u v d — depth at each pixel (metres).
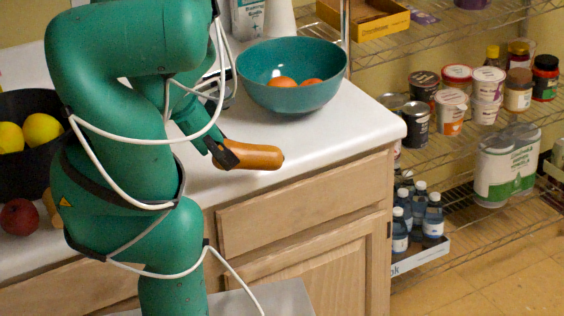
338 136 1.712
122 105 0.921
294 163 1.646
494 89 2.329
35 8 1.897
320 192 1.723
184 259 1.099
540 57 2.459
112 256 1.109
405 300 2.621
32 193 1.561
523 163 2.686
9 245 1.464
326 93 1.716
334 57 1.826
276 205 1.678
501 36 2.695
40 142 1.650
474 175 2.729
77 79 0.892
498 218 2.942
